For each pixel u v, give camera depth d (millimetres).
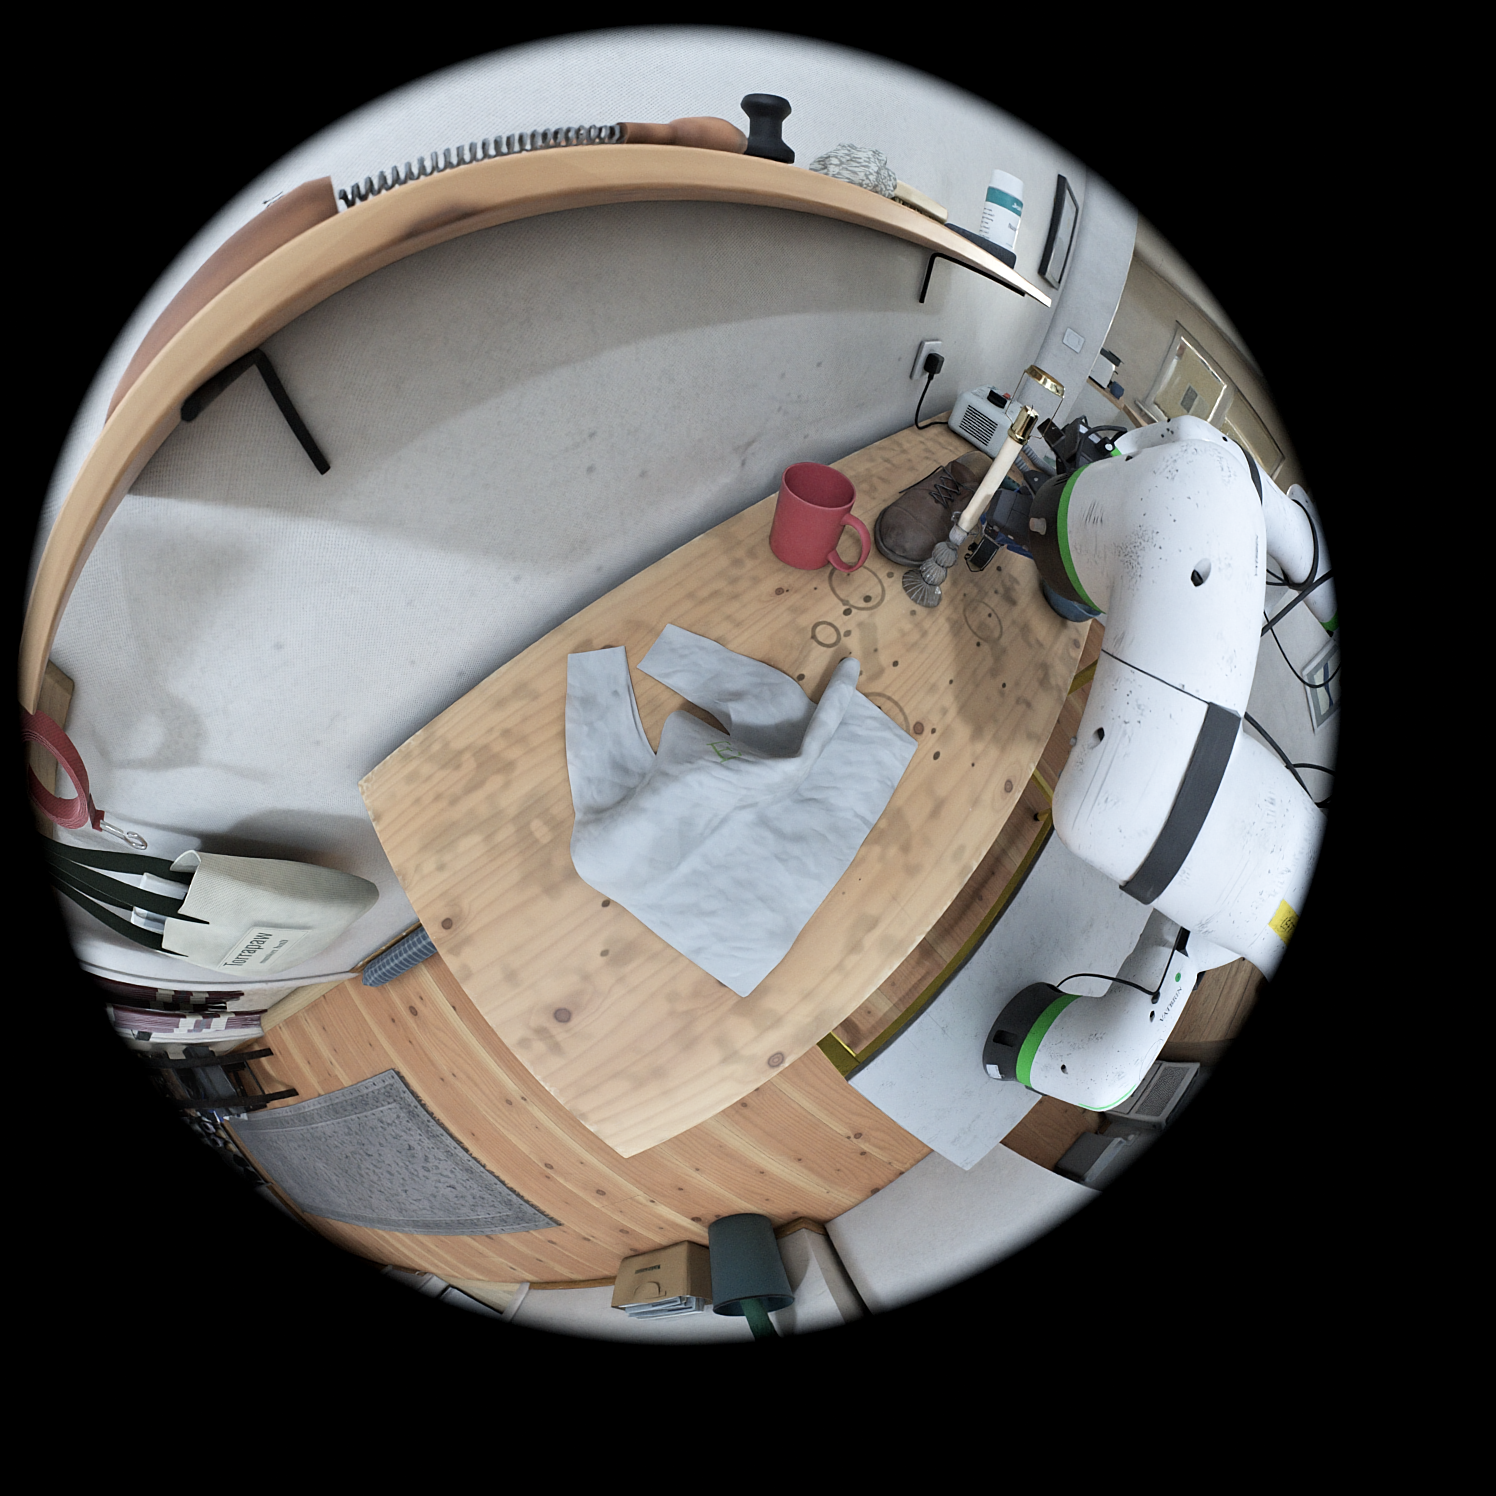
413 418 191
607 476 348
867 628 424
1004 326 544
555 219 129
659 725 383
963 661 406
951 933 874
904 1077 286
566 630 428
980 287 377
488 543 315
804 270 253
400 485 220
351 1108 535
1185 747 75
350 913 364
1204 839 57
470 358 185
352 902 366
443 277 126
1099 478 121
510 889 320
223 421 88
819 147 110
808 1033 261
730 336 291
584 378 252
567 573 412
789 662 408
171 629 123
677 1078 246
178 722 154
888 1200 380
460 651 382
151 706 123
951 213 200
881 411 557
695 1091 239
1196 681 69
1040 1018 240
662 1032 267
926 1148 519
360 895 386
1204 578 60
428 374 175
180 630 131
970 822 332
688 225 172
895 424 624
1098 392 952
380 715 353
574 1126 658
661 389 303
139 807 122
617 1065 251
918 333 425
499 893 318
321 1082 560
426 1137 551
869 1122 623
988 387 571
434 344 161
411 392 176
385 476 207
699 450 396
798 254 232
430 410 195
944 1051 294
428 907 308
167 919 118
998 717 376
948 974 357
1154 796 88
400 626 305
